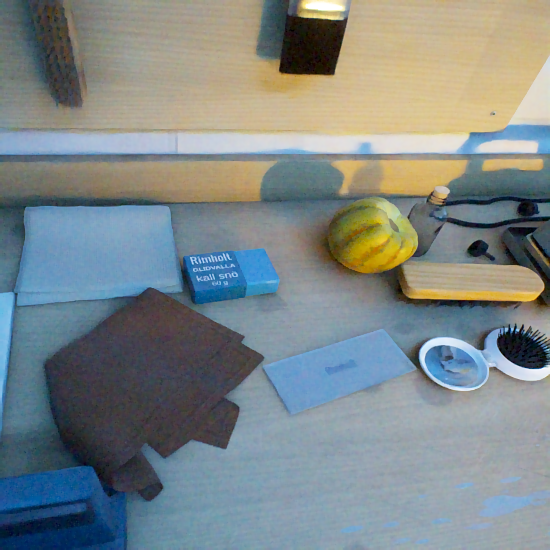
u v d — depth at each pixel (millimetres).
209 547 328
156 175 558
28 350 423
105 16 420
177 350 436
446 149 636
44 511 222
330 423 405
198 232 563
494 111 581
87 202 571
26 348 424
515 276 513
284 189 612
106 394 381
